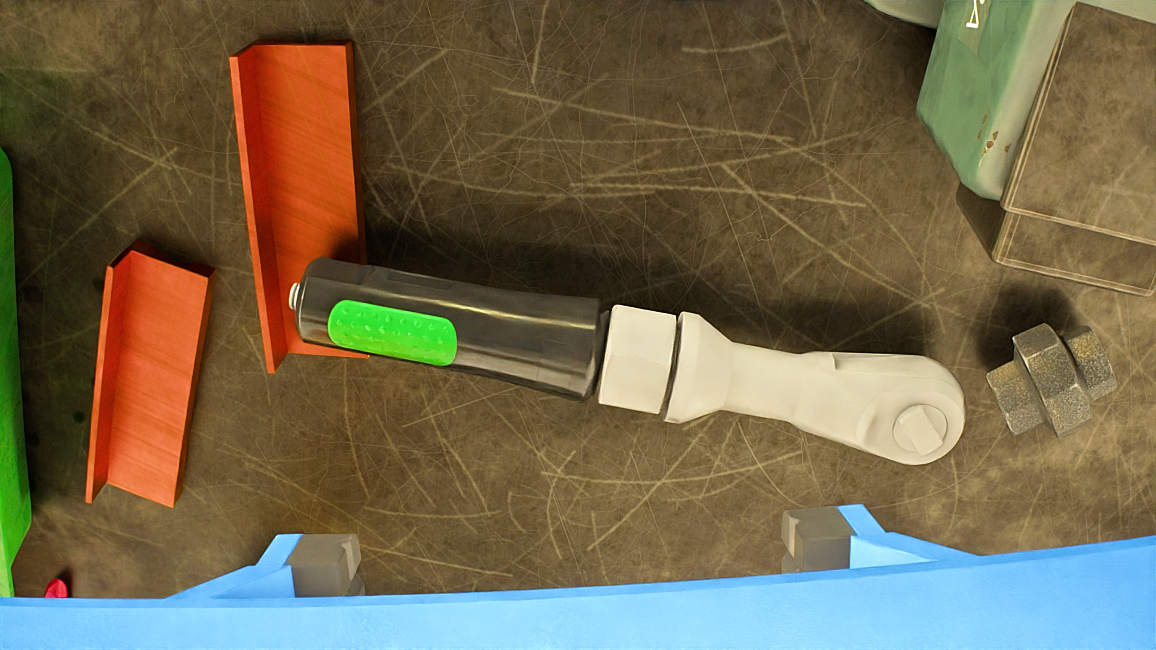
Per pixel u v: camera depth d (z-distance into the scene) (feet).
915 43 1.131
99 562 1.623
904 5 1.056
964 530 1.440
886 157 1.197
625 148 1.221
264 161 1.231
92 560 1.623
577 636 0.400
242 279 1.348
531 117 1.213
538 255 1.296
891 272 1.265
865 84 1.159
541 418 1.408
